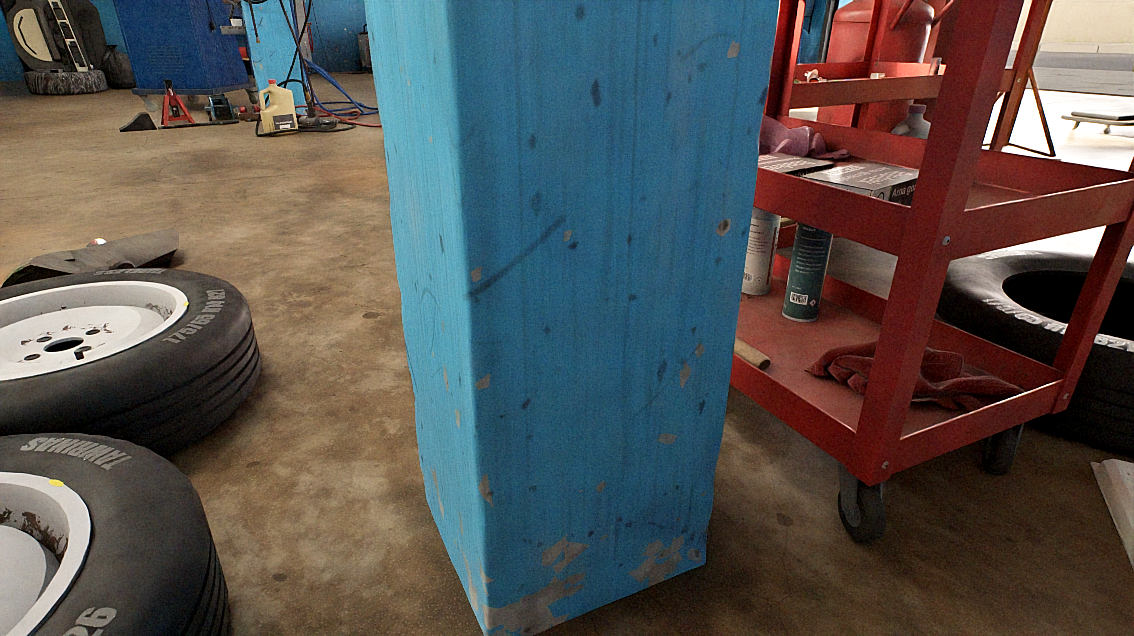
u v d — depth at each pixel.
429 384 0.737
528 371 0.578
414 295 0.717
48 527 0.704
